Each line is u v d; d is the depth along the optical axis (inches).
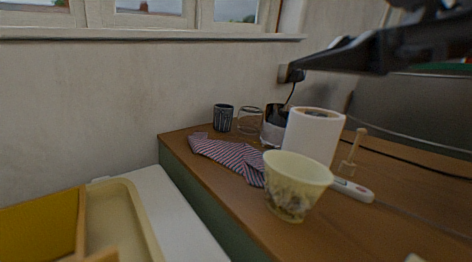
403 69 7.23
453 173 12.79
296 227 9.31
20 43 14.28
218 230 12.27
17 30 13.10
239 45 23.53
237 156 15.60
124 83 18.58
